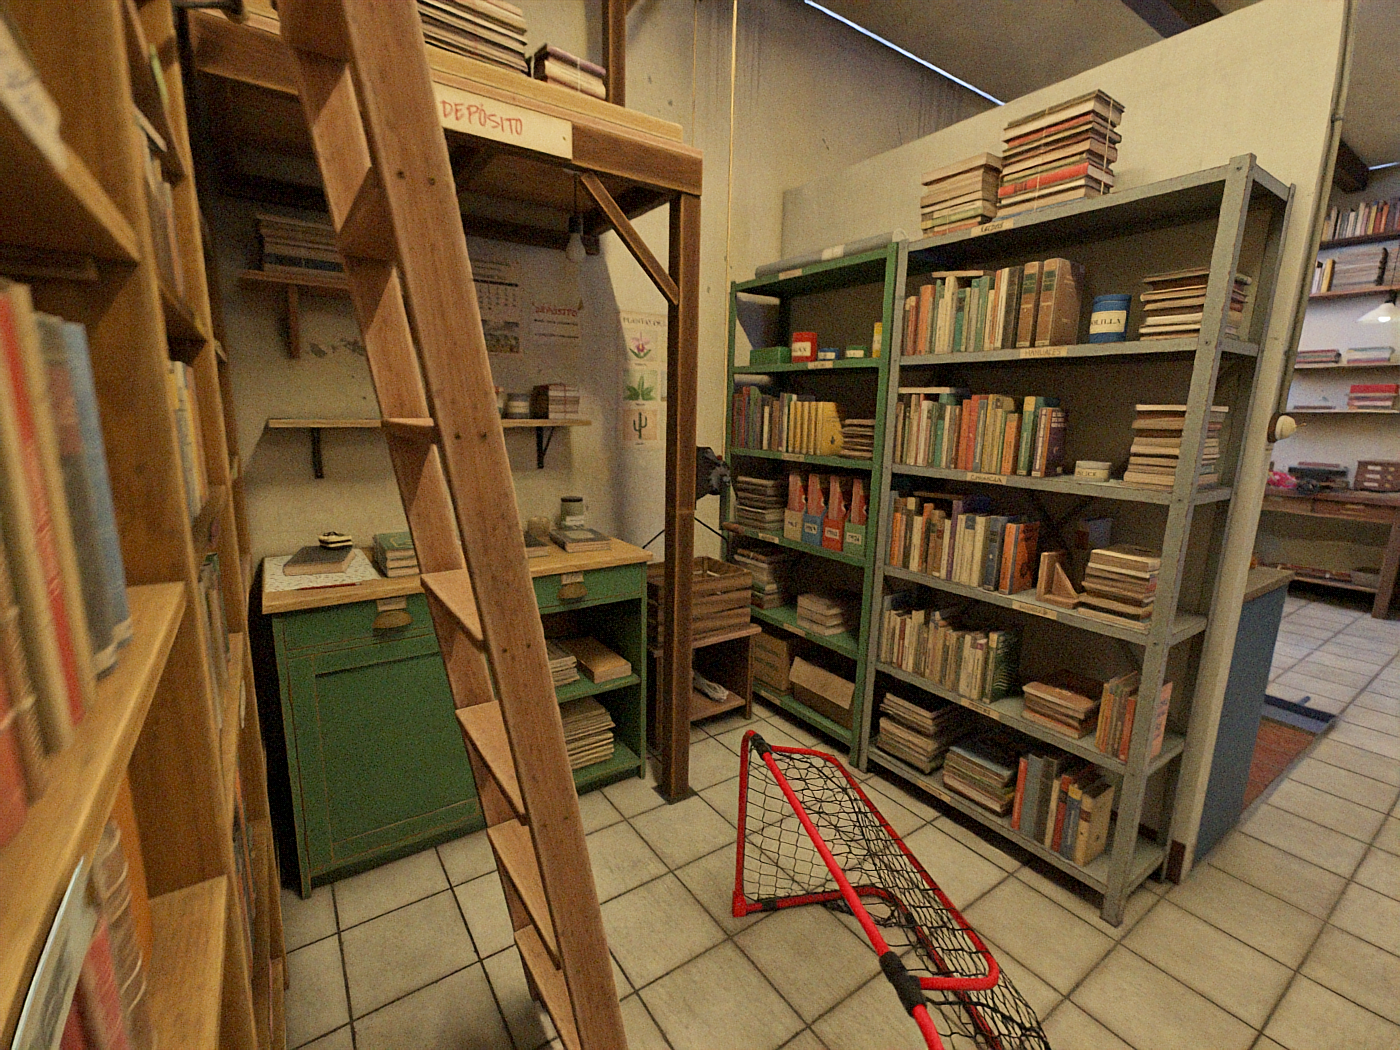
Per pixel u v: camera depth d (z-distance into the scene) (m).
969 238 1.940
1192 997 1.475
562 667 2.137
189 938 0.554
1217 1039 1.376
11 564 0.274
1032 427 1.754
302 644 1.603
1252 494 1.609
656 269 1.820
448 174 0.665
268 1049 0.881
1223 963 1.568
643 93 2.438
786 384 2.991
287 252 1.734
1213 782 1.867
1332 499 4.419
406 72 0.628
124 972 0.351
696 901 1.732
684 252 1.853
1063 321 1.718
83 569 0.355
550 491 2.502
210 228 1.761
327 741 1.683
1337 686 3.214
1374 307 4.586
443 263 0.677
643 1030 1.368
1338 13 1.404
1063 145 1.632
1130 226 1.767
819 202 2.722
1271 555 5.177
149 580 0.555
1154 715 1.560
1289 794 2.279
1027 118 1.694
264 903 1.133
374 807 1.782
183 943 0.549
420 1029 1.363
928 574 2.076
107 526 0.405
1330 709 2.956
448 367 0.698
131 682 0.368
